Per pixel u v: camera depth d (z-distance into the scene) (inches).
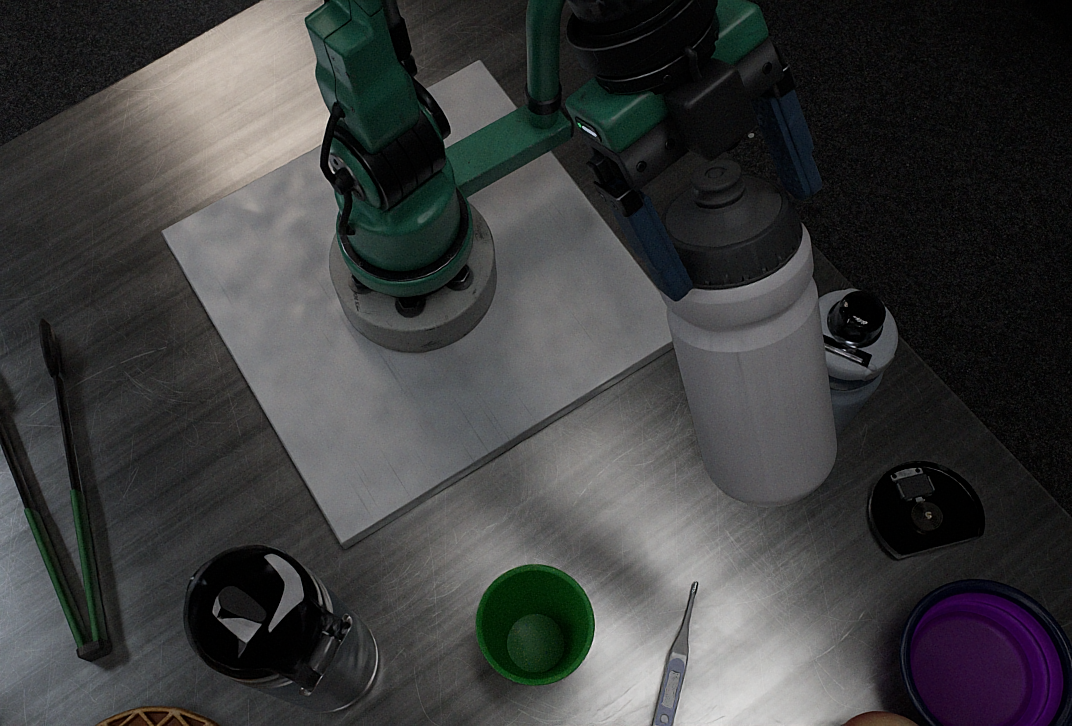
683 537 34.24
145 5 86.62
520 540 34.41
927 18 83.10
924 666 32.35
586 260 37.32
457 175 34.75
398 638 33.39
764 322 19.33
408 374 35.95
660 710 31.90
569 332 36.31
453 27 42.29
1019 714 31.60
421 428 35.21
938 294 74.20
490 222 38.04
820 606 33.25
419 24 42.41
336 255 35.74
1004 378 71.68
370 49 25.58
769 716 32.09
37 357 37.55
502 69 41.43
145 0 86.82
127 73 84.12
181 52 42.35
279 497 35.27
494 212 38.19
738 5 16.04
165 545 34.81
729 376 20.06
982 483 34.52
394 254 31.88
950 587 31.49
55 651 33.65
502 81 41.22
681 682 32.17
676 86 15.80
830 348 27.71
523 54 41.66
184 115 41.20
